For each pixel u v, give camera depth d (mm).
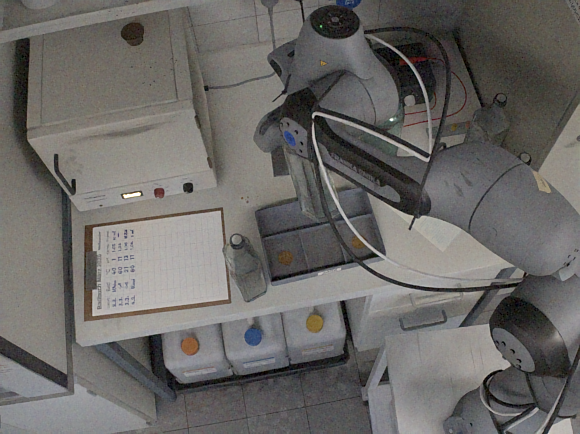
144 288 1323
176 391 2046
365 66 851
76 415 1614
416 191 749
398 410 1331
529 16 1196
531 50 1218
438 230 1357
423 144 1453
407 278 1314
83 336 1287
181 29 1222
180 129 1189
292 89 969
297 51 898
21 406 1427
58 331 1251
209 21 1435
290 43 1009
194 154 1275
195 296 1312
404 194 759
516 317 705
